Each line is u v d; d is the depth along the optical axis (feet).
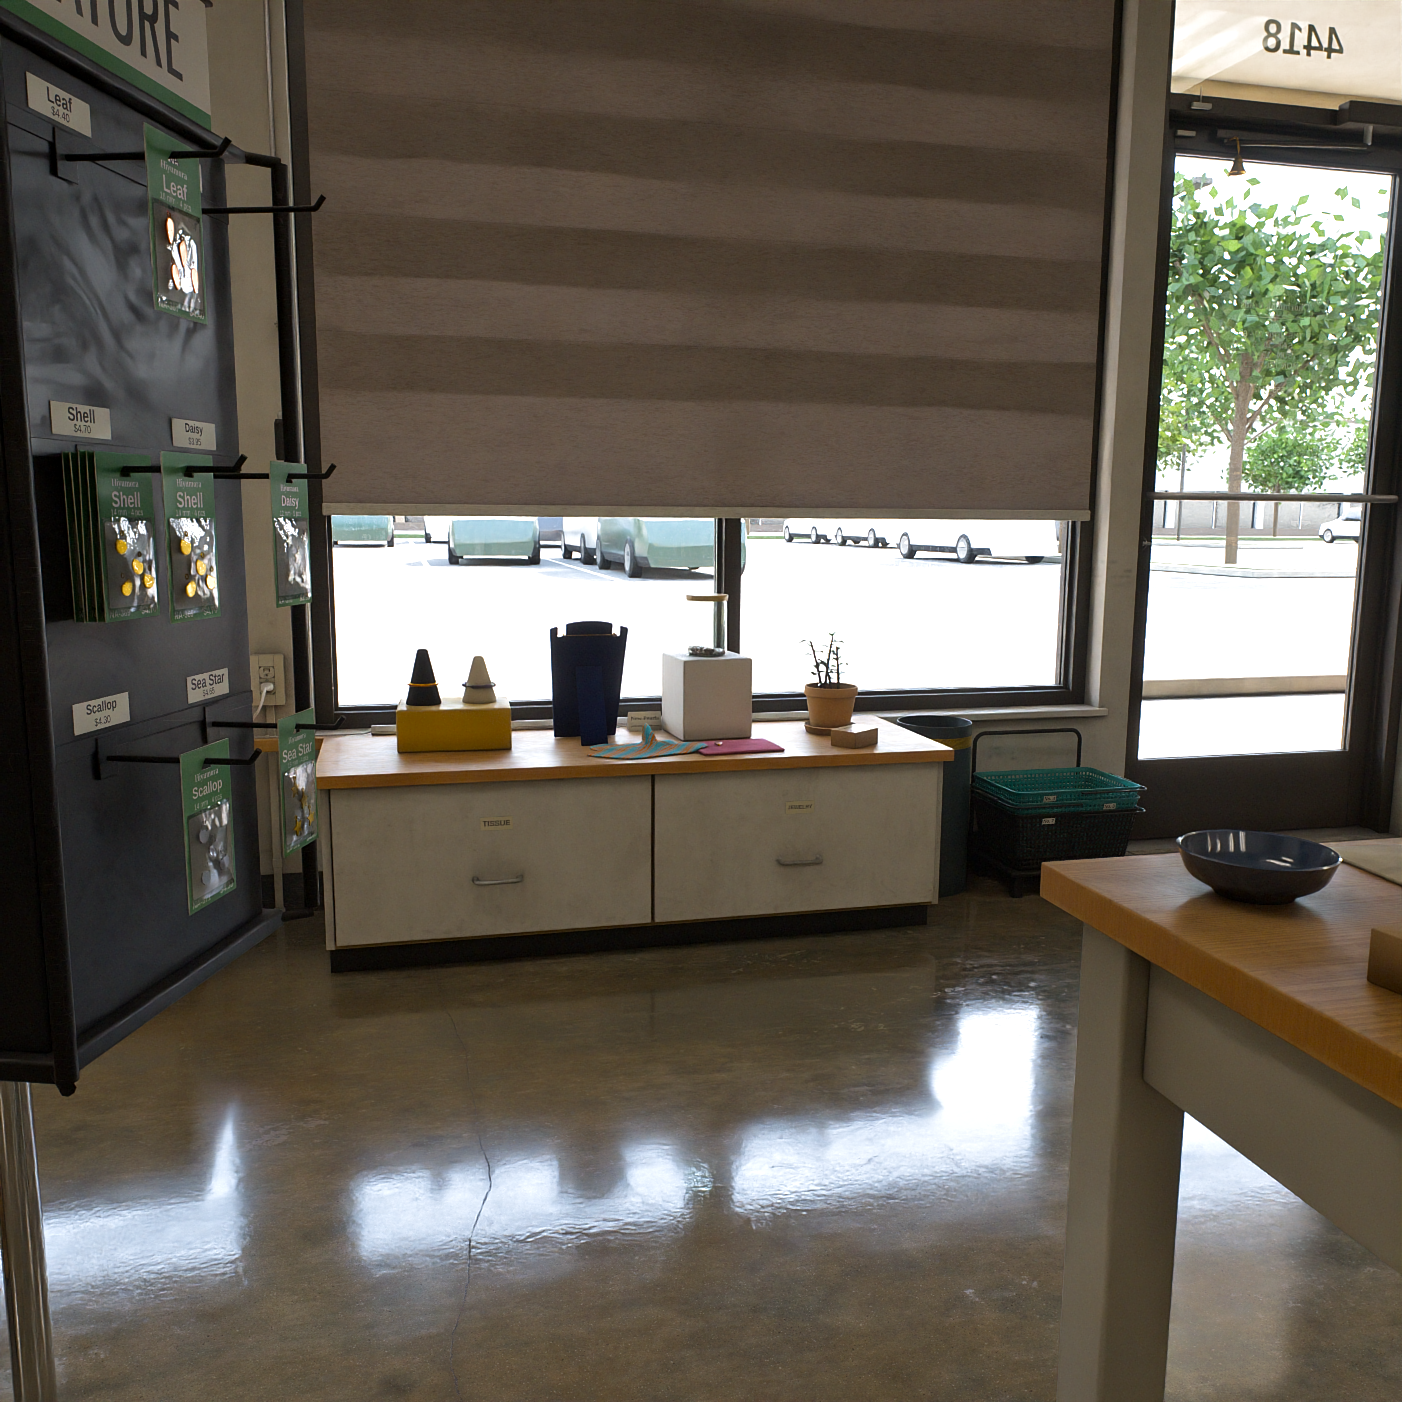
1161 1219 2.823
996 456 11.329
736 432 10.693
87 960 2.793
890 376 10.961
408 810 8.622
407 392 9.972
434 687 9.435
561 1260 5.482
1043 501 11.515
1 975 2.666
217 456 3.295
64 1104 6.885
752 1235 5.684
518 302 10.086
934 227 10.869
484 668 9.557
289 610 9.868
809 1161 6.339
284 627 9.878
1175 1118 2.790
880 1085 7.192
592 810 8.952
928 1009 8.308
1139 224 11.181
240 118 9.249
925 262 10.889
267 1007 8.255
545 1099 6.988
